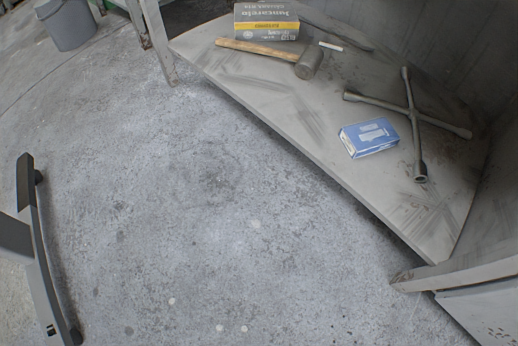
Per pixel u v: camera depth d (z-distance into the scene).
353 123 0.554
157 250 0.583
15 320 0.434
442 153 0.521
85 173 0.684
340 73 0.642
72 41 1.020
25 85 0.941
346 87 0.568
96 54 1.006
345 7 0.779
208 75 0.631
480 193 0.473
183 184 0.672
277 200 0.654
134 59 0.959
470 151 0.528
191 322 0.502
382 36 0.754
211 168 0.697
